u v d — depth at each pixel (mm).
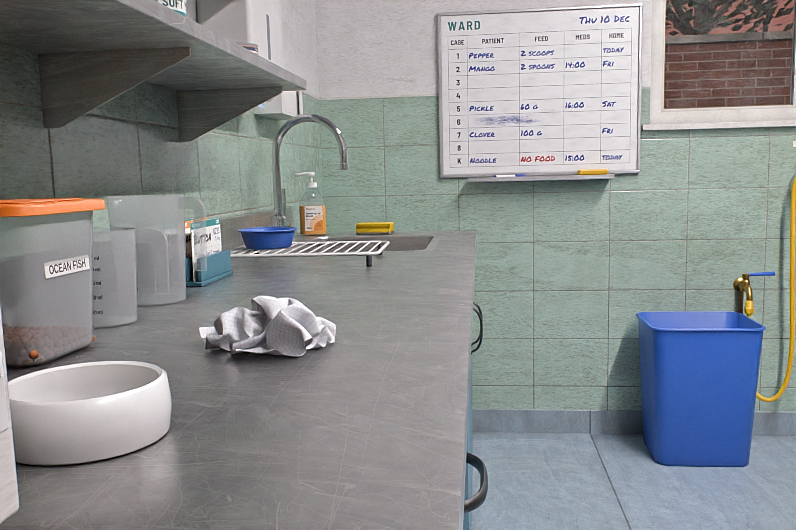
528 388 3100
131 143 1390
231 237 1871
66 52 1092
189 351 825
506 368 3099
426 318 978
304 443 532
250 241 1630
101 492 457
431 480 463
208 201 1782
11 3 787
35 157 1089
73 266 814
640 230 2969
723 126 2861
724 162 2901
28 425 496
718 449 2699
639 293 3001
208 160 1785
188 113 1604
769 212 2908
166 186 1544
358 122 3031
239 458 507
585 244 2999
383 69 2993
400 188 3048
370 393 650
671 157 2920
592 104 2911
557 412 3094
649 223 2961
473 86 2950
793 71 2905
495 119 2957
